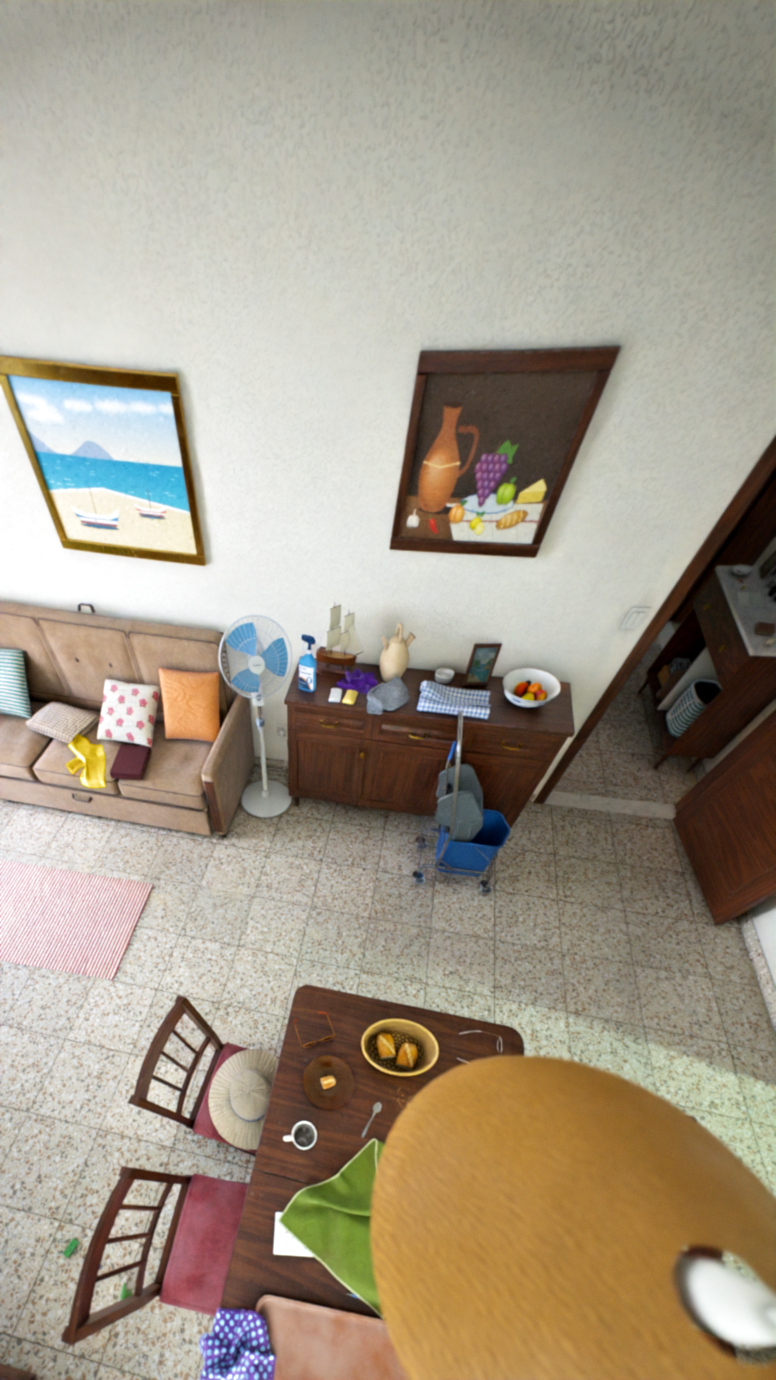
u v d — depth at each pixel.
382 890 2.874
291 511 2.172
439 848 2.665
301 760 2.837
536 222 1.516
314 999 1.691
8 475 2.336
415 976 2.568
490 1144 0.412
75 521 2.409
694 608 3.280
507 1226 0.364
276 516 2.199
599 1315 0.315
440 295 1.640
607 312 1.608
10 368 2.013
